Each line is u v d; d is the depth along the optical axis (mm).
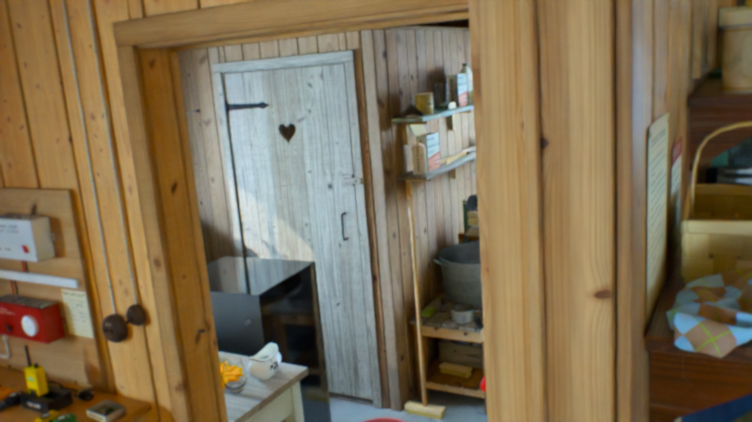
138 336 1873
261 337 2767
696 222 935
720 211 1167
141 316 1824
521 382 689
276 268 3080
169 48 1693
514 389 695
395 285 3576
